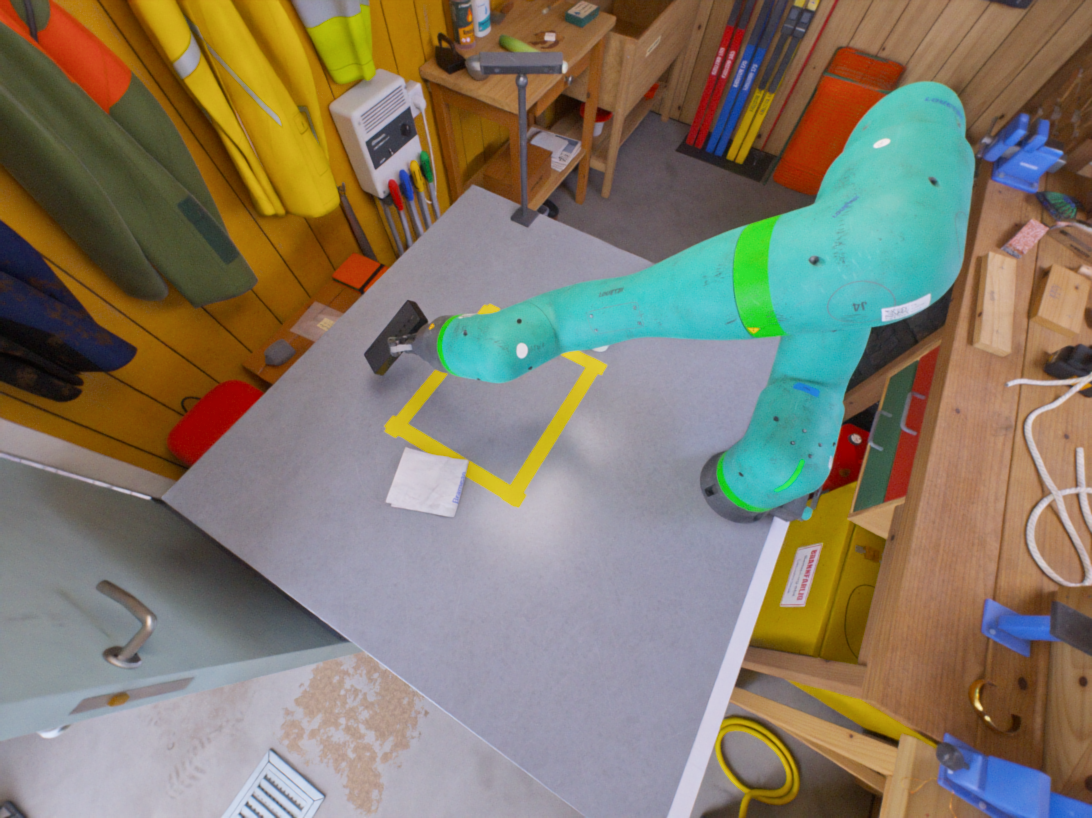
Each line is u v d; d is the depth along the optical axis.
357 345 1.022
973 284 1.140
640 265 1.148
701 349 1.037
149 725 1.415
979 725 0.724
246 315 1.432
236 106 1.028
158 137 0.947
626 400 0.974
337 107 1.316
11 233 0.833
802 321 0.413
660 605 0.794
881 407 1.298
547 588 0.803
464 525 0.849
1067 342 1.065
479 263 1.139
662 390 0.987
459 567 0.815
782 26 2.120
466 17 1.519
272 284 1.462
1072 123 1.646
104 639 0.654
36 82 0.753
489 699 0.727
